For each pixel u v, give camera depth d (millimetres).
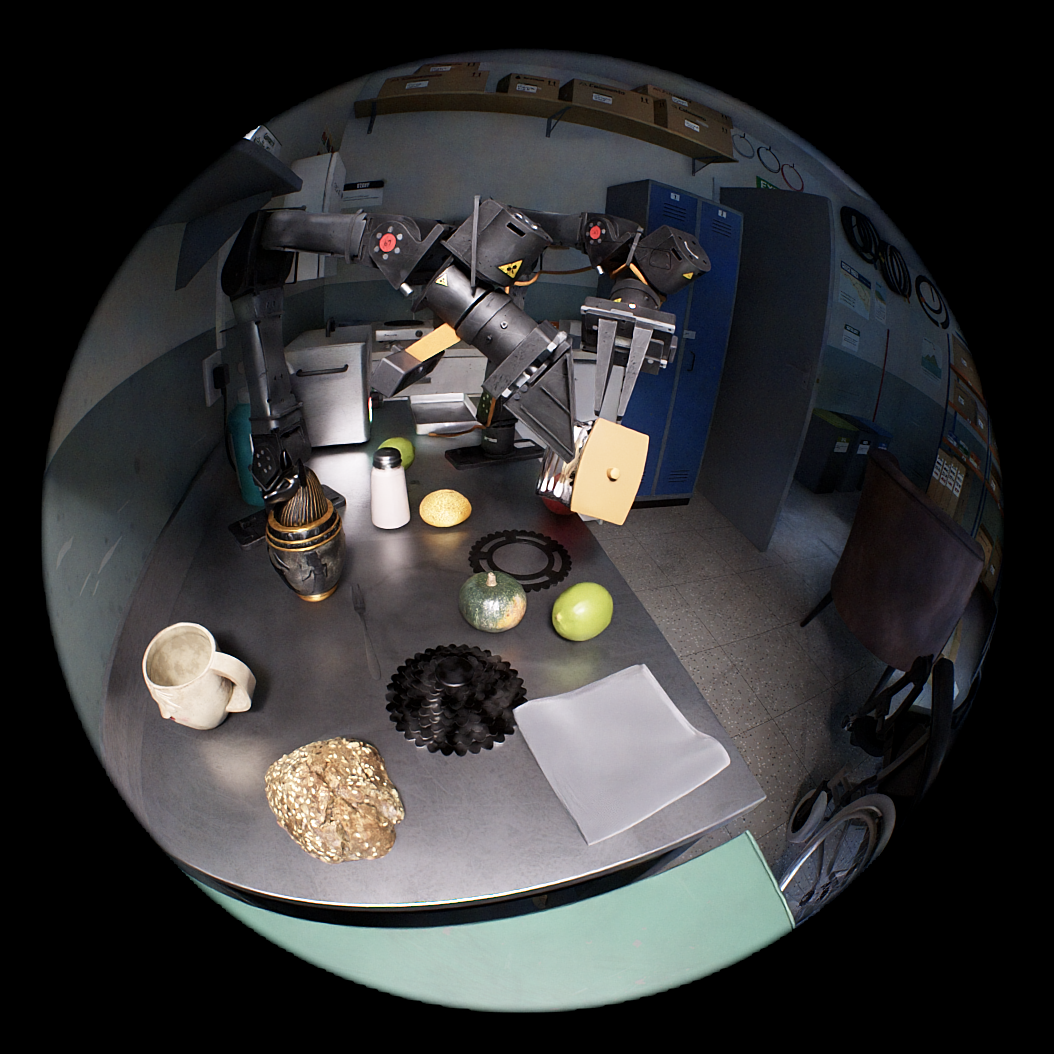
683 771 325
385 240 340
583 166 1796
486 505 707
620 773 333
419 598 517
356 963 148
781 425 2032
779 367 1971
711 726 388
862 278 2512
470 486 756
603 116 1417
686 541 2325
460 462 810
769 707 1411
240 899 288
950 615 969
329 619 472
